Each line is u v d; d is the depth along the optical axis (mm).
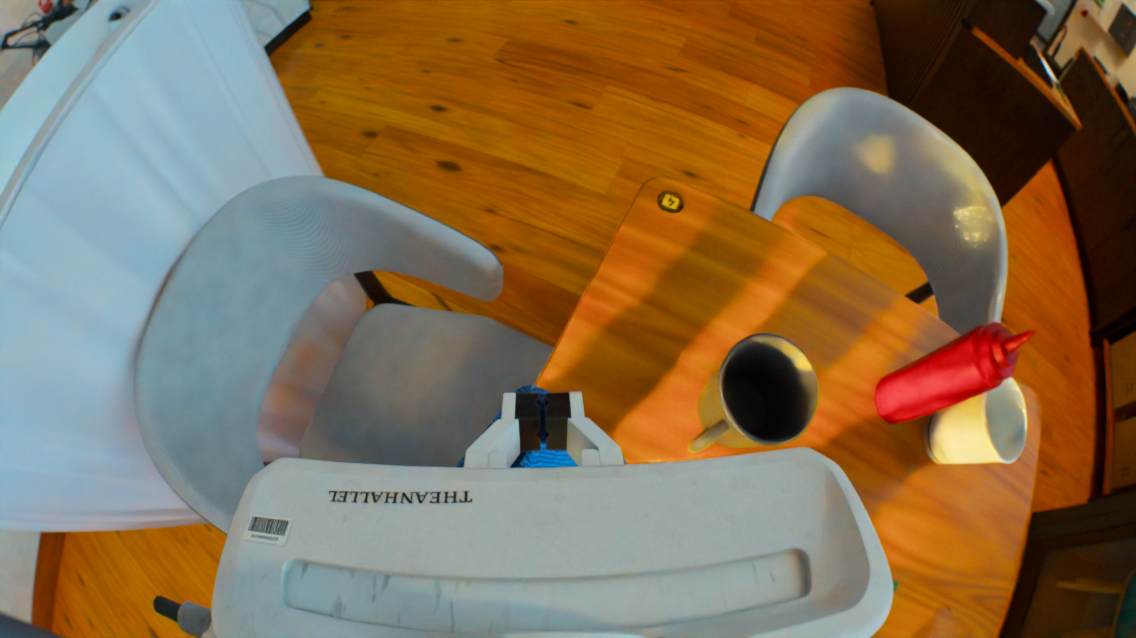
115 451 458
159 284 467
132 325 433
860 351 401
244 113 592
